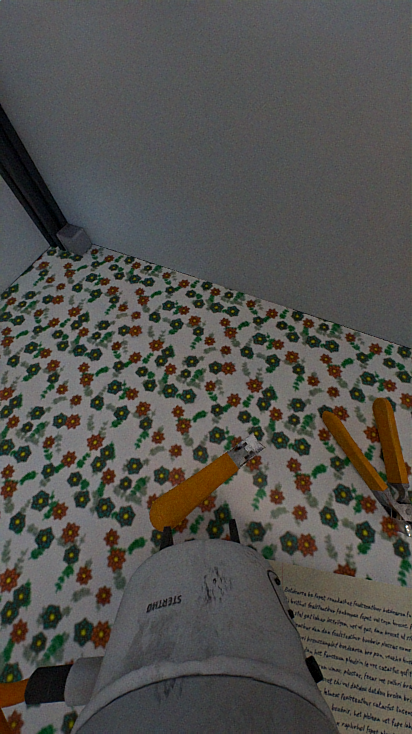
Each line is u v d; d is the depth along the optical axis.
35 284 0.315
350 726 0.148
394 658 0.160
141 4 0.132
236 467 0.189
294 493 0.204
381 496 0.200
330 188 0.168
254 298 0.292
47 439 0.230
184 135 0.179
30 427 0.236
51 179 0.272
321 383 0.244
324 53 0.120
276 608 0.085
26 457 0.224
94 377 0.256
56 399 0.247
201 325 0.278
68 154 0.235
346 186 0.163
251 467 0.214
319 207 0.181
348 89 0.127
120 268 0.321
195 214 0.232
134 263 0.324
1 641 0.171
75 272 0.322
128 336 0.276
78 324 0.286
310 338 0.266
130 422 0.234
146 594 0.089
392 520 0.190
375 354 0.255
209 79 0.147
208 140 0.175
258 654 0.067
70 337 0.278
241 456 0.196
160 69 0.152
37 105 0.206
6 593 0.182
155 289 0.304
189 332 0.275
